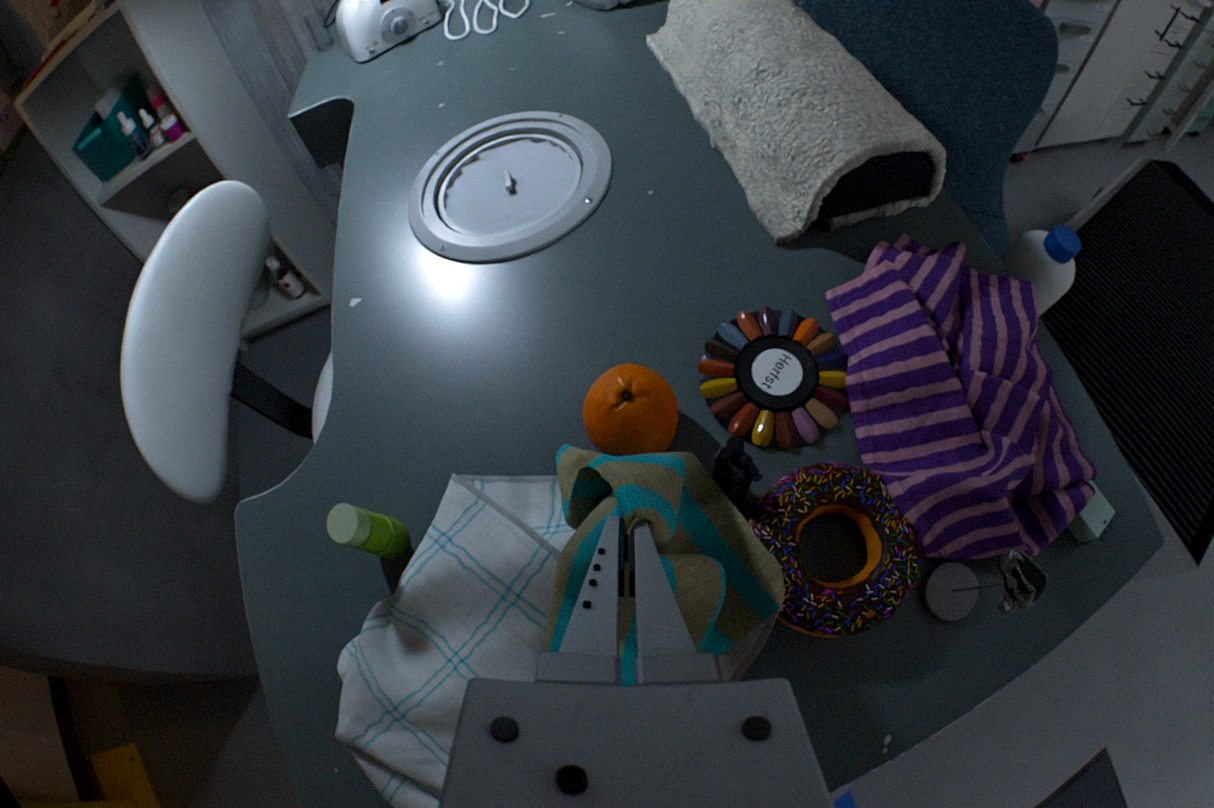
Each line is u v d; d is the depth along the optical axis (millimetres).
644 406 282
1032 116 675
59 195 400
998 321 361
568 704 90
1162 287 1039
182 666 496
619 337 356
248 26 679
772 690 101
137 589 468
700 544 265
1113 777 764
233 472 941
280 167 971
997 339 339
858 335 357
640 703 93
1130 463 801
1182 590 1008
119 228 605
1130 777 757
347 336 337
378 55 530
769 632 248
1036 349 377
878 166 369
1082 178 1773
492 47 532
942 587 284
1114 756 795
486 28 557
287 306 1131
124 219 623
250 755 616
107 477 485
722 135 447
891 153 363
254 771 597
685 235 403
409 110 469
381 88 491
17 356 282
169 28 461
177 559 623
